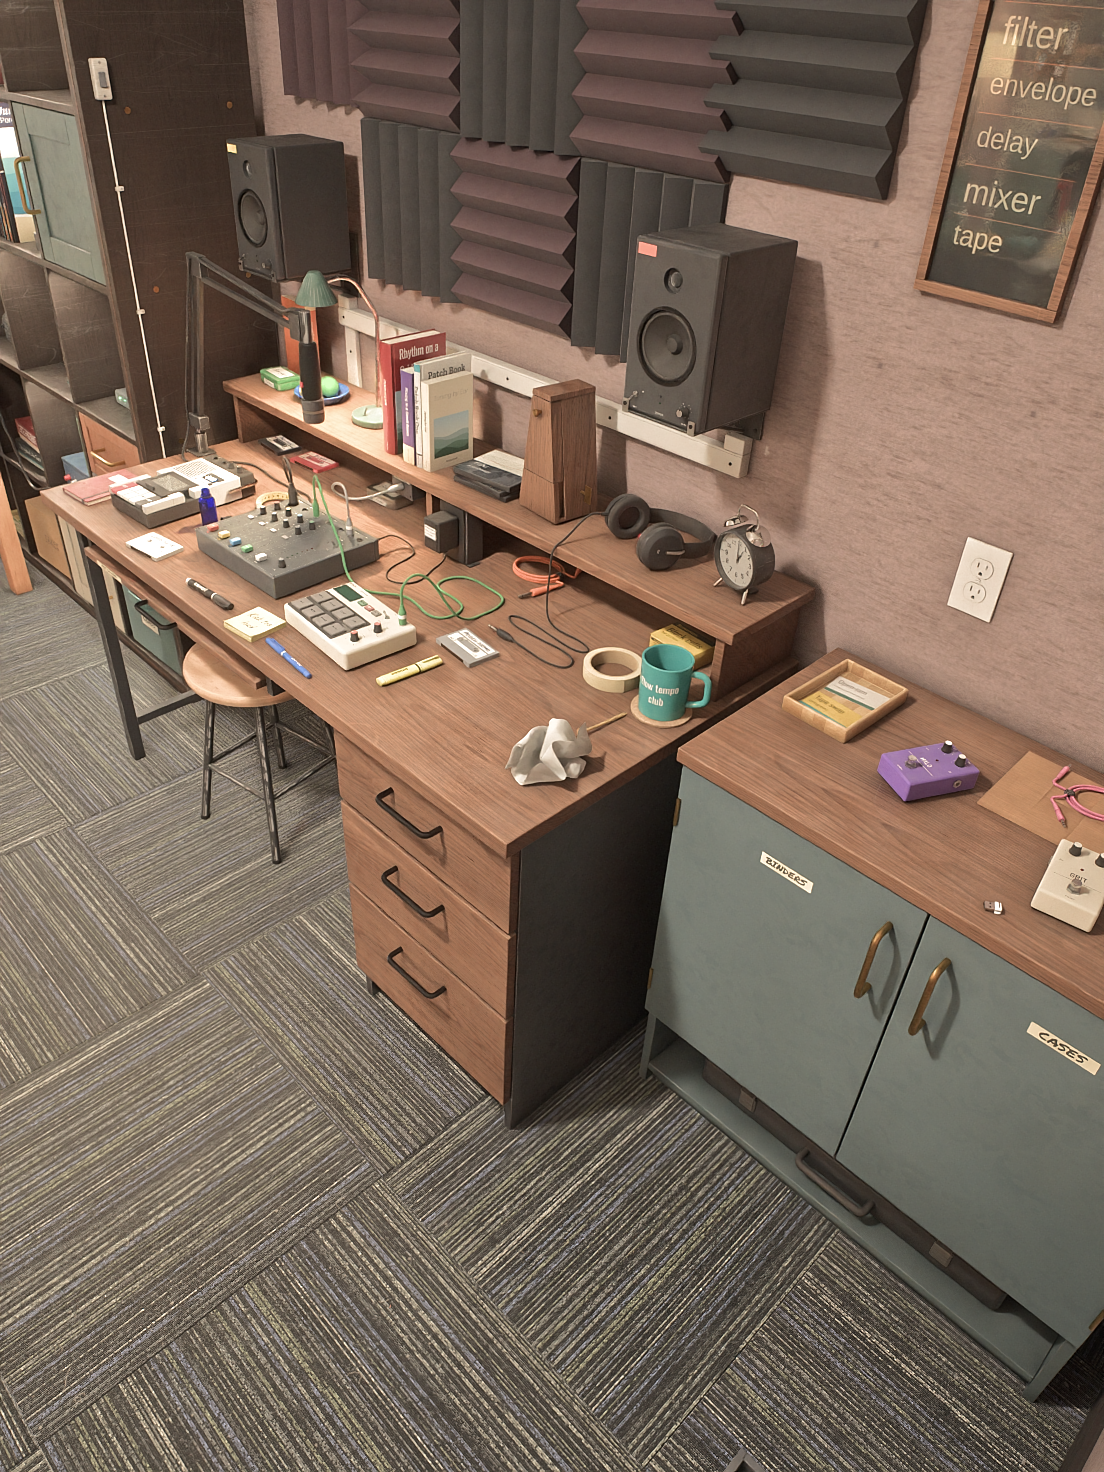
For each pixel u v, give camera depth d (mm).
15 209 2522
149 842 2420
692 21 1448
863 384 1525
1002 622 1517
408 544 2074
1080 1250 1313
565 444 1798
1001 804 1406
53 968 2108
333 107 2118
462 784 1489
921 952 1310
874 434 1545
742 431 1698
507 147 1807
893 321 1454
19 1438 1430
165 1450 1430
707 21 1430
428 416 1962
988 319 1359
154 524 2094
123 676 2515
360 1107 1886
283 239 2068
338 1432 1460
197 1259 1649
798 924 1454
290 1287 1621
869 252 1439
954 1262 1591
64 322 2527
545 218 1792
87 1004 2040
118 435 2517
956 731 1547
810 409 1606
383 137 1990
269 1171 1777
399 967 1799
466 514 1962
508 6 1652
